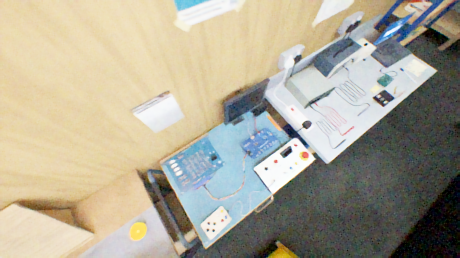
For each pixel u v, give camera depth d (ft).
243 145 3.206
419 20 4.115
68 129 1.592
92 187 2.604
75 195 2.498
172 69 1.771
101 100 1.563
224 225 2.628
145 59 1.509
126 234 2.506
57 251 2.293
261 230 5.152
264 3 1.819
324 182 5.775
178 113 2.438
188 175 2.957
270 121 3.477
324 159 3.112
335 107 3.500
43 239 2.118
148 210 2.641
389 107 3.535
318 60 3.479
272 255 4.351
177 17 1.392
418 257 4.222
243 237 5.067
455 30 8.034
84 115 1.578
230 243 4.997
